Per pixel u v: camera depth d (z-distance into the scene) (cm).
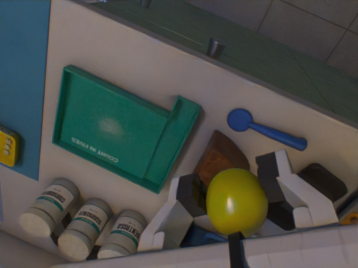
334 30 108.4
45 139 50.1
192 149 43.9
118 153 46.5
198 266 9.1
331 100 54.8
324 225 8.8
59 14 38.0
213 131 41.5
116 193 52.8
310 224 9.0
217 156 35.8
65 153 50.7
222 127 40.8
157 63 38.3
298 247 8.0
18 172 56.1
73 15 37.6
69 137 47.2
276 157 12.0
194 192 13.2
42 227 46.7
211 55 47.2
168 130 42.7
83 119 44.7
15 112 48.3
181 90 39.4
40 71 43.0
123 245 46.8
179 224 13.4
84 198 55.6
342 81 82.6
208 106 39.7
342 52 111.6
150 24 51.5
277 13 110.0
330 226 8.7
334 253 7.4
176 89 39.5
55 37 39.8
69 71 39.1
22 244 68.2
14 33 40.8
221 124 40.6
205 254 9.3
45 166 53.6
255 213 12.0
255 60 59.9
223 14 114.7
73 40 39.4
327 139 38.1
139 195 51.6
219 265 8.8
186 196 13.1
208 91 38.6
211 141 39.0
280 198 12.2
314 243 7.8
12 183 58.6
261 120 38.9
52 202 48.6
